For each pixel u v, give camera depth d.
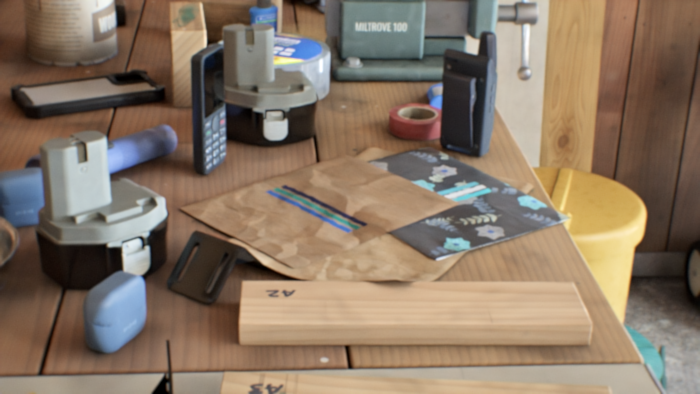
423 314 0.862
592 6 2.599
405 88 1.383
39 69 1.406
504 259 0.988
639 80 2.724
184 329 0.869
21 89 1.303
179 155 1.175
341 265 0.965
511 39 2.593
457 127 1.181
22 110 1.278
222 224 1.028
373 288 0.896
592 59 2.636
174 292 0.920
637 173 2.825
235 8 1.492
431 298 0.884
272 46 1.195
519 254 0.997
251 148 1.198
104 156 0.907
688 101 2.757
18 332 0.859
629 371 0.835
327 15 1.412
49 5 1.388
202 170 1.122
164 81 1.380
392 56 1.419
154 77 1.393
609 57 2.694
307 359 0.836
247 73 1.198
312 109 1.210
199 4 1.363
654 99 2.748
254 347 0.849
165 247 0.954
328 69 1.345
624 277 2.374
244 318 0.849
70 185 0.894
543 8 2.581
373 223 1.034
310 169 1.144
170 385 0.719
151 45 1.508
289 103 1.192
